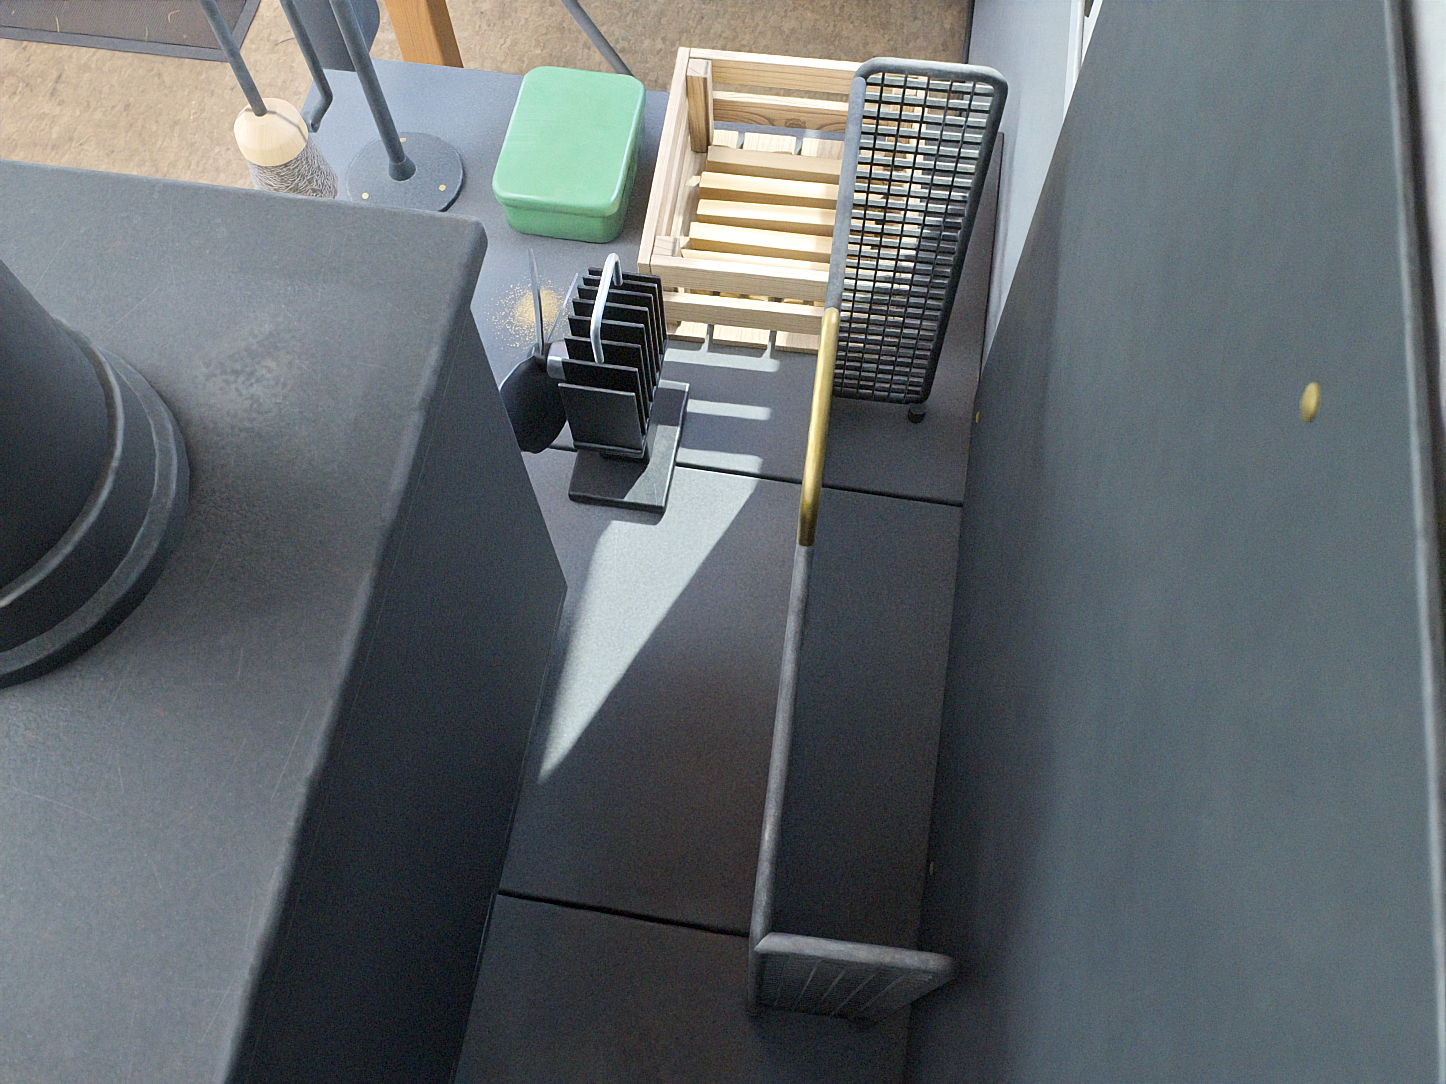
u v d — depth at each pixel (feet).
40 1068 1.325
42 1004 1.351
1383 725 0.663
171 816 1.430
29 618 1.425
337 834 1.651
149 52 6.436
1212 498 1.028
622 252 3.438
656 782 2.862
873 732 2.900
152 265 1.731
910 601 3.026
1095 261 1.720
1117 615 1.297
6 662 1.458
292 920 1.538
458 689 2.128
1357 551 0.729
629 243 3.449
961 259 2.631
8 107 6.321
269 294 1.708
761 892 1.626
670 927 2.737
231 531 1.569
